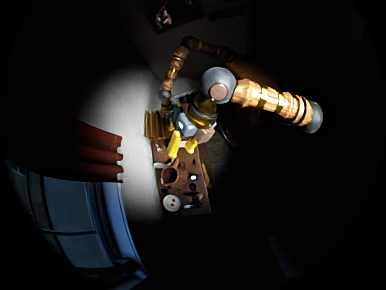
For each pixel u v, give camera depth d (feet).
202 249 3.134
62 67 1.092
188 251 2.350
